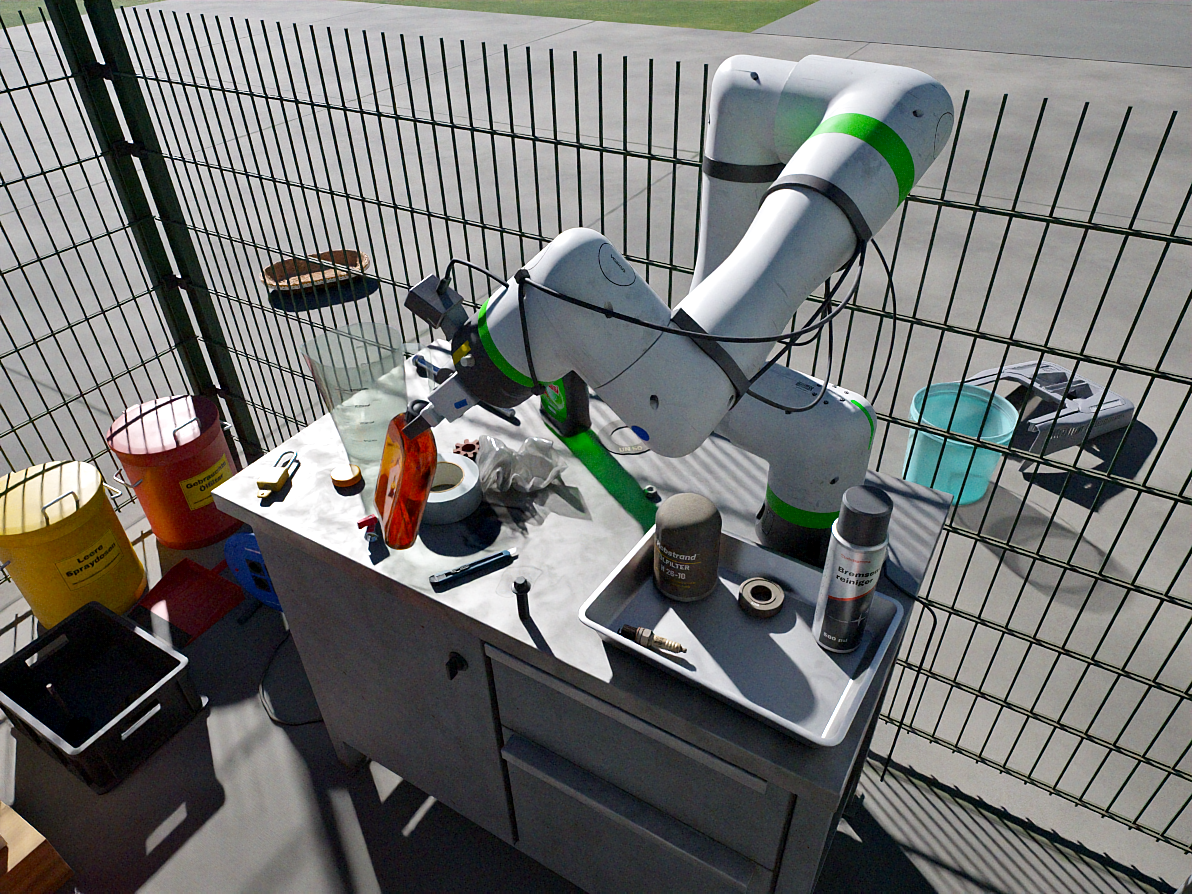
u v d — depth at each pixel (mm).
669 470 1383
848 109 861
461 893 1666
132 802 1844
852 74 891
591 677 1050
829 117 876
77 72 2112
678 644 1059
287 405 3144
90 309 3852
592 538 1253
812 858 1081
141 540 2547
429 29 9463
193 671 2134
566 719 1215
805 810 1031
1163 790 1804
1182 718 1947
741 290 768
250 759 1924
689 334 669
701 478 1364
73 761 1806
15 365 3445
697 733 991
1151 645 2122
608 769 1229
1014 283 3822
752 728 980
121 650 2182
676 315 729
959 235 4288
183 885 1693
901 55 7740
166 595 2350
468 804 1603
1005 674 2061
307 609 1507
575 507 1313
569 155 5546
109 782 1863
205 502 2439
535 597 1159
